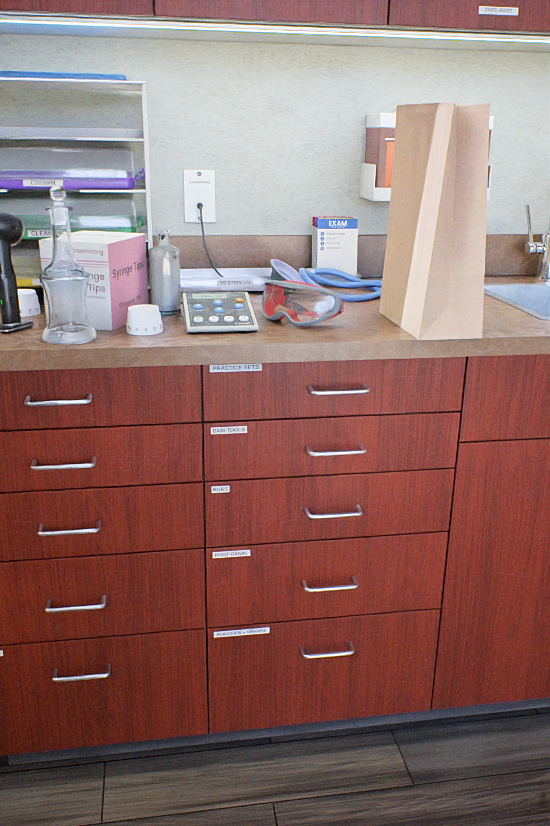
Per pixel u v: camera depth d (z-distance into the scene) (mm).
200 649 1446
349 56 1670
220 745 1624
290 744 1629
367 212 1791
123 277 1318
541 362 1359
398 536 1433
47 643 1388
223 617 1430
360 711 1559
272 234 1772
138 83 1361
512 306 1539
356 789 1519
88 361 1197
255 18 1316
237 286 1610
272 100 1675
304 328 1336
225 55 1629
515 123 1777
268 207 1750
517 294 1768
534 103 1769
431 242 1221
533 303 1782
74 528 1321
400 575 1463
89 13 1277
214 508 1351
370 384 1320
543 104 1773
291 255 1781
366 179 1707
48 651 1394
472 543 1465
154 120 1650
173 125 1659
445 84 1722
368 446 1359
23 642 1380
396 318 1374
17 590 1343
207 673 1491
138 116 1642
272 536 1389
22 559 1325
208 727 1610
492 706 1719
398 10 1349
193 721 1500
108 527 1331
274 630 1459
